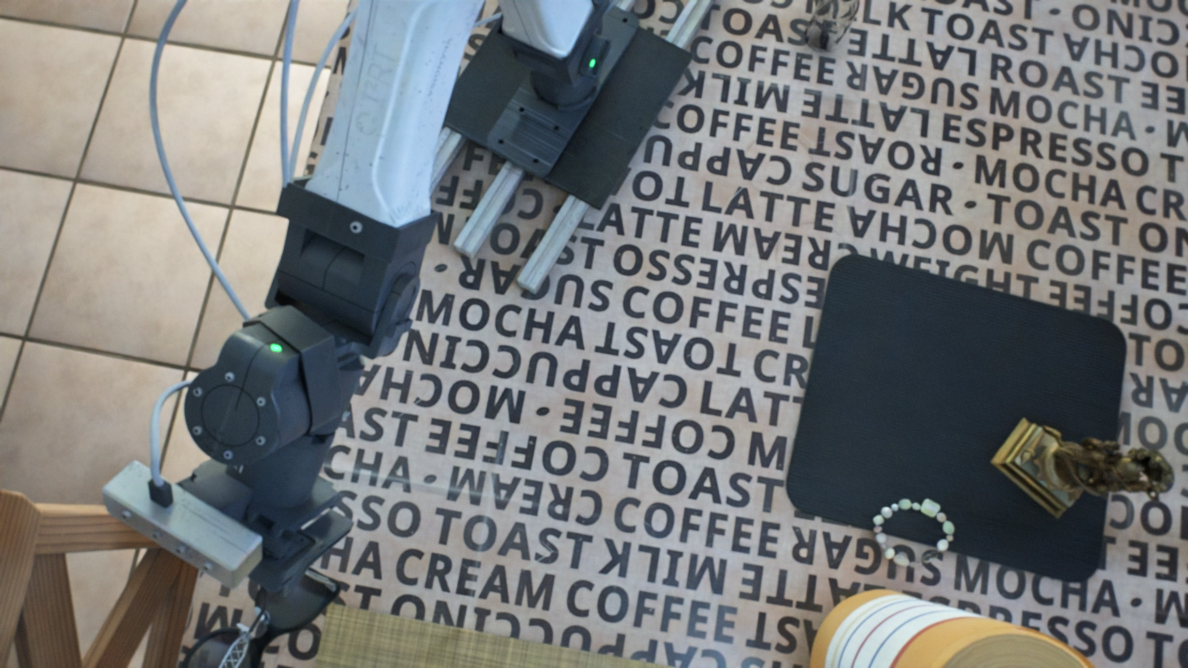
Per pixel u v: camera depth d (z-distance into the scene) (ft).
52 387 5.131
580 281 2.680
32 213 5.374
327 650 2.424
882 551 2.510
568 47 2.159
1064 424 2.586
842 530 2.522
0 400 5.109
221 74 5.599
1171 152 2.802
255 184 5.431
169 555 2.981
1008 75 2.857
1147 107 2.838
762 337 2.647
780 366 2.628
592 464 2.556
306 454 1.700
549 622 2.456
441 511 2.521
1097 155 2.797
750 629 2.457
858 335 2.639
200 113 5.536
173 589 3.052
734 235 2.719
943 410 2.591
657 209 2.735
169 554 2.980
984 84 2.848
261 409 1.426
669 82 2.739
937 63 2.863
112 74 5.599
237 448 1.446
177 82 5.584
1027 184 2.771
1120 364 2.629
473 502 2.527
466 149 2.773
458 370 2.613
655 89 2.733
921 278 2.682
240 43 5.651
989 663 1.713
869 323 2.648
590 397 2.600
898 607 2.167
